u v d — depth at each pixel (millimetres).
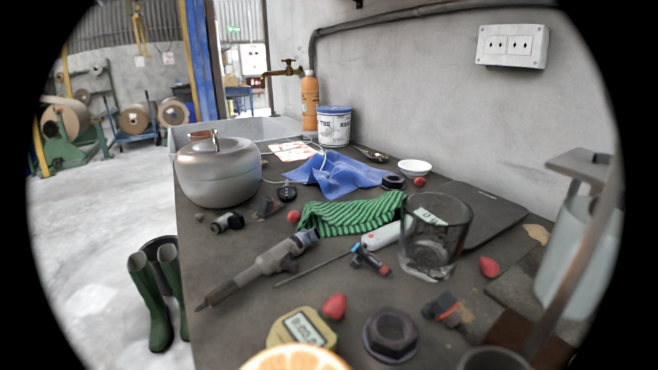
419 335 257
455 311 250
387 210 438
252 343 252
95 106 5704
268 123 1359
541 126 428
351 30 821
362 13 757
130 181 2828
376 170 671
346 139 891
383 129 804
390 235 394
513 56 412
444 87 587
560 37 357
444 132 618
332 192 556
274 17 1320
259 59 7099
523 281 302
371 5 716
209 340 253
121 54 5592
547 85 402
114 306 1252
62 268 1477
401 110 722
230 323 273
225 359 235
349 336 259
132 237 1837
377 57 752
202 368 225
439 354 236
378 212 444
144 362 991
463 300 295
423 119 663
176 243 1428
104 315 1191
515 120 467
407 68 667
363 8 747
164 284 1294
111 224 1995
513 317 222
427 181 614
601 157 232
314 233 366
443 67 575
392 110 752
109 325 1140
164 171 3096
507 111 477
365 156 792
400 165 652
